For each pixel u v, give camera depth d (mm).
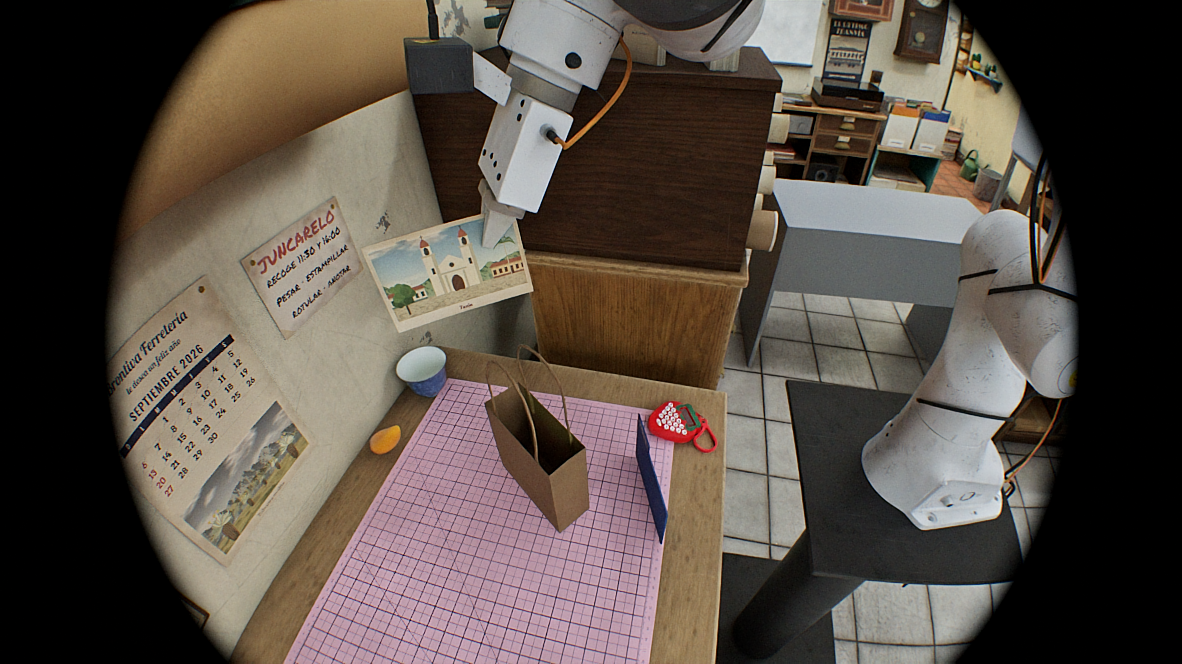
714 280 781
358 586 539
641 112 644
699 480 655
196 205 395
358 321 676
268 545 535
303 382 579
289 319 539
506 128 349
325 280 592
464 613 517
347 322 652
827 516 557
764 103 592
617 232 789
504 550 580
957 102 4352
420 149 764
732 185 681
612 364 1002
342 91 359
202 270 415
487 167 381
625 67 631
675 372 967
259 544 519
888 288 1671
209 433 439
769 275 1812
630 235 786
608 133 678
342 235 611
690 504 626
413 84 281
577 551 577
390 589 538
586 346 985
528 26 290
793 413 694
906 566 495
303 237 543
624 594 532
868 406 697
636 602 524
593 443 710
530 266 875
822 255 1636
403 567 561
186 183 253
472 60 287
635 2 211
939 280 1601
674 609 517
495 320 1193
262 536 524
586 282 866
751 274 2169
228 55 236
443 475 672
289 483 568
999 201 2429
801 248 1634
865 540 527
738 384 2006
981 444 463
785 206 1720
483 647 487
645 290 843
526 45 296
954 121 4442
